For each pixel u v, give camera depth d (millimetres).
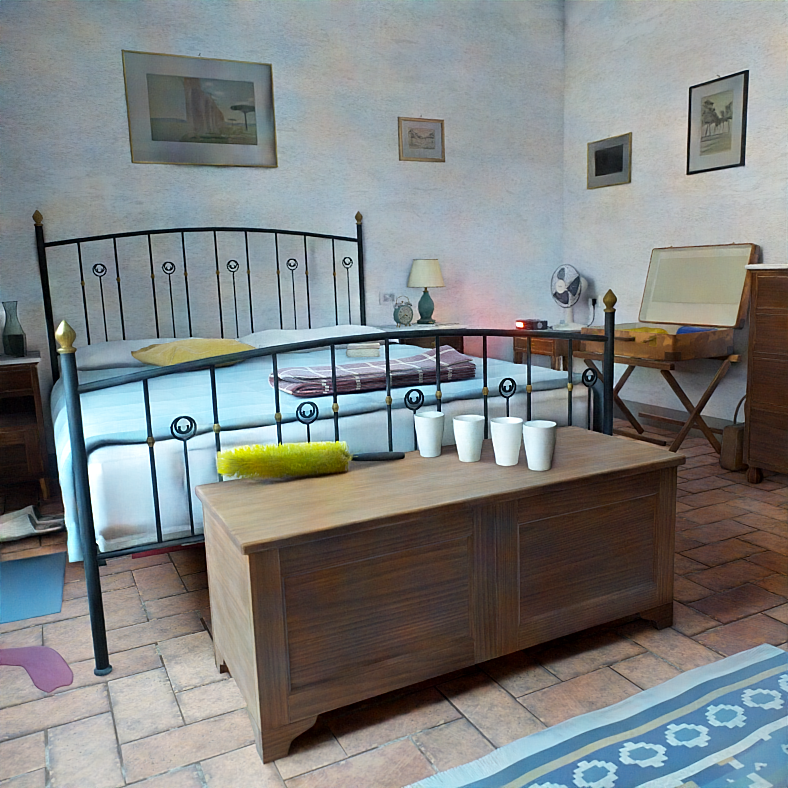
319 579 1439
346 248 4080
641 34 3985
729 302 3531
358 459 1822
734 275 3527
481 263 4491
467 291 4473
